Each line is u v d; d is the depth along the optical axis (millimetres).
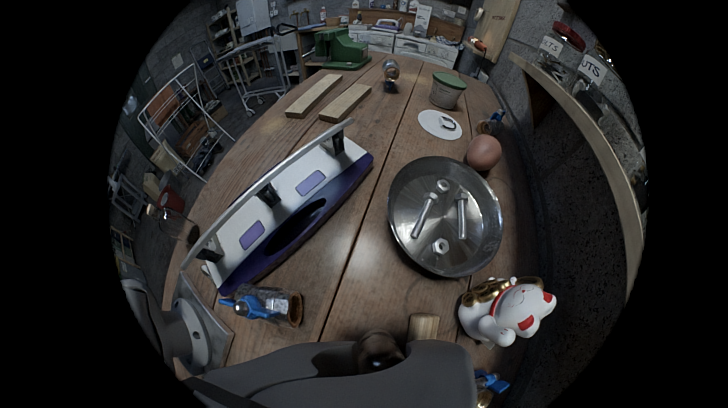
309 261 173
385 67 303
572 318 72
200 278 132
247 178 217
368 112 307
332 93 341
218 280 125
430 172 224
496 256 188
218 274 129
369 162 221
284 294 125
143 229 669
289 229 179
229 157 235
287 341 123
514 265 182
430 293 165
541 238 199
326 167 212
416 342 73
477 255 170
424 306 157
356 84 339
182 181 1108
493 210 185
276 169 110
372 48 1241
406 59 527
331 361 54
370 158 224
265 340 118
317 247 181
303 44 1410
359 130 278
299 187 196
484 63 590
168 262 674
